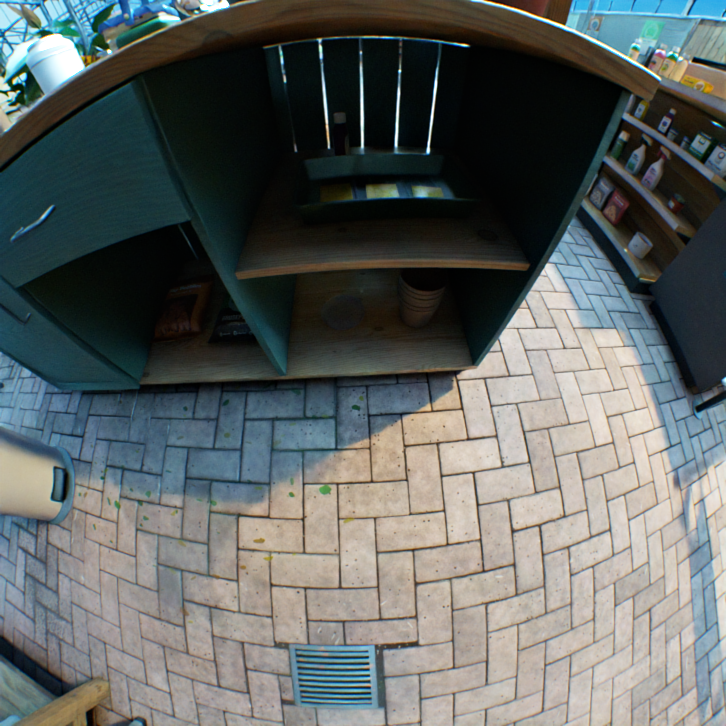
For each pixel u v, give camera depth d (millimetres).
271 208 575
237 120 405
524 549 664
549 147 337
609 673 372
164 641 493
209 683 440
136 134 193
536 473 773
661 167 736
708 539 517
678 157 689
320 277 1017
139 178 244
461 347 867
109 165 212
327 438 849
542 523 700
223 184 399
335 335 893
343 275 1019
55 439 800
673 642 350
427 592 626
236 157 433
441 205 504
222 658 497
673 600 443
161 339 844
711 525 540
